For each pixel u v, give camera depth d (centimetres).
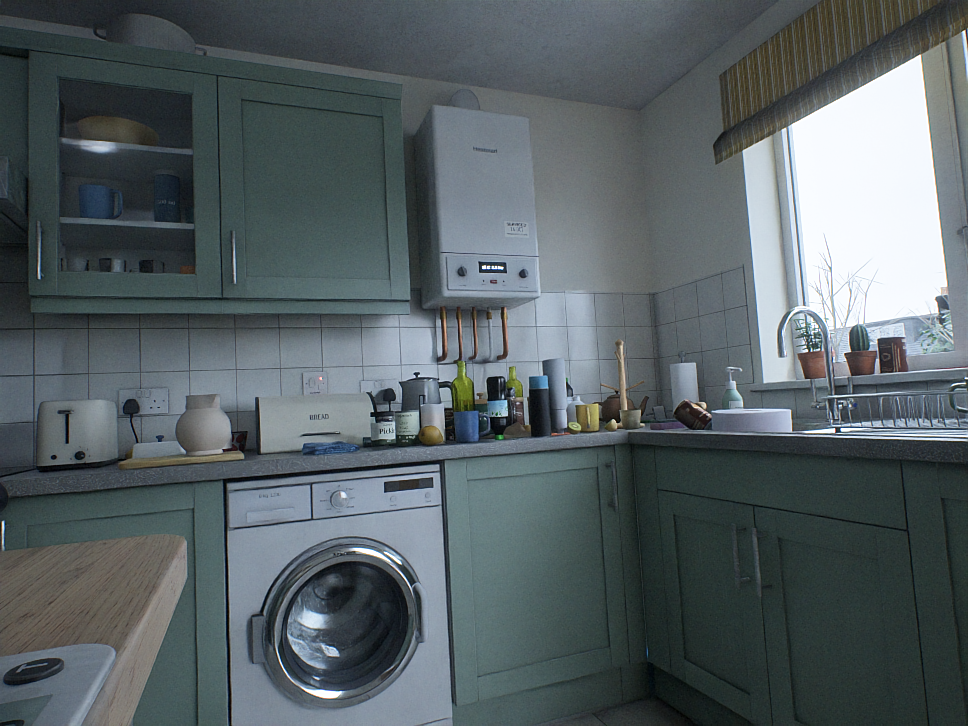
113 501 151.1
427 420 190.6
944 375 165.5
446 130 223.8
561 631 192.4
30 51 176.0
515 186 232.1
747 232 232.8
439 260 219.4
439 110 223.5
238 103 195.7
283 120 201.2
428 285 232.8
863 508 129.6
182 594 155.4
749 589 159.8
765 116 210.5
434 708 176.8
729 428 174.6
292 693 159.5
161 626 40.1
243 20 211.3
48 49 177.5
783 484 148.8
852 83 180.5
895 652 123.9
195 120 190.5
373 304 207.9
